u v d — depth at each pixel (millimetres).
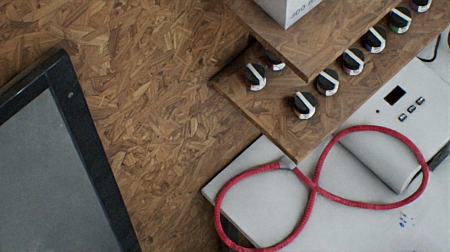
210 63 1379
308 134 1369
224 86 1408
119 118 1276
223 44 1365
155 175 1539
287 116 1383
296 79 1410
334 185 1759
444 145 1779
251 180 1768
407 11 1421
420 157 1654
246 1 1156
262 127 1376
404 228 1717
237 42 1400
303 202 1746
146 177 1515
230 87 1407
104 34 1082
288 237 1704
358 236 1713
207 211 1919
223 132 1643
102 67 1135
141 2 1094
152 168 1506
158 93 1315
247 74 1380
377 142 1696
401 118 1703
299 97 1361
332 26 1136
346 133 1719
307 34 1132
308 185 1740
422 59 1867
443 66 1867
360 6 1148
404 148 1681
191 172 1667
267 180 1767
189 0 1183
